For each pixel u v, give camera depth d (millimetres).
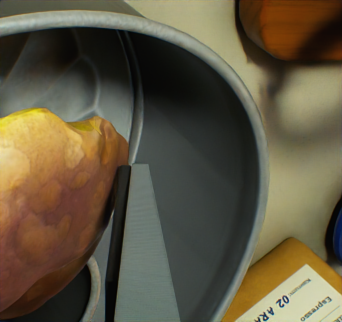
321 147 446
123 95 313
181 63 263
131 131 327
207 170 294
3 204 114
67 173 122
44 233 123
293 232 478
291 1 334
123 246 114
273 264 465
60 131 121
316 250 507
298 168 444
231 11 346
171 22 329
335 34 363
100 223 136
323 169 460
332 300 442
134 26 198
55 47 285
